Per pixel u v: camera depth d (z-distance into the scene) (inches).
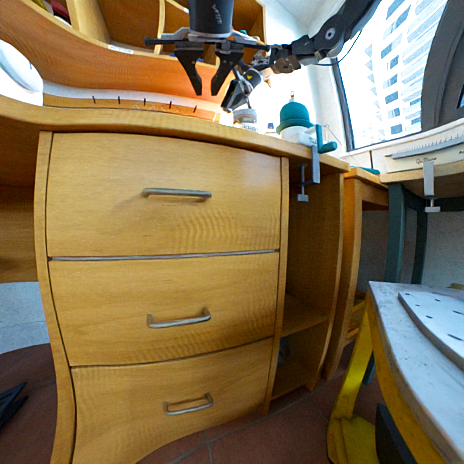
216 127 11.38
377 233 35.66
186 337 12.08
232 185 12.90
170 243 11.41
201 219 12.14
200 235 12.17
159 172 10.90
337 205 18.24
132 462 11.54
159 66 22.58
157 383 11.24
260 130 34.66
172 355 11.70
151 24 22.79
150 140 10.52
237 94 18.36
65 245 8.83
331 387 19.18
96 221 9.57
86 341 9.28
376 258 35.72
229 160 12.71
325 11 39.93
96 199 9.50
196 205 11.96
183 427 12.13
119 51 18.31
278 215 14.63
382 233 34.51
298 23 44.09
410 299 6.95
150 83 26.58
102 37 21.48
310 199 21.79
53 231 8.47
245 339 14.06
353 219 19.66
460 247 20.98
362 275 38.84
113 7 20.99
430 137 23.60
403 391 3.38
